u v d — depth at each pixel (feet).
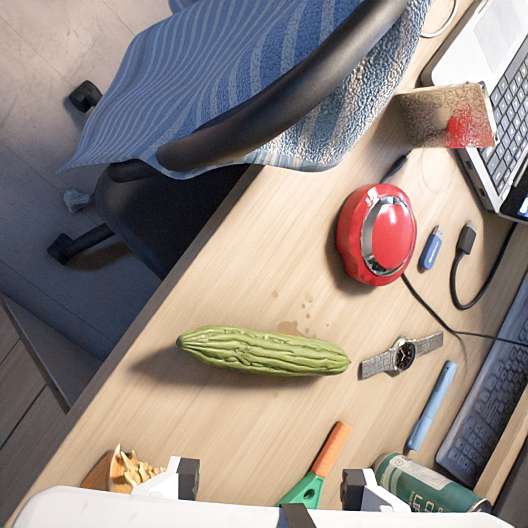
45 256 3.331
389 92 1.012
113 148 1.430
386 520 0.619
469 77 1.776
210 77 1.199
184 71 1.480
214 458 1.416
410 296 1.819
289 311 1.498
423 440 2.016
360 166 1.584
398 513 0.638
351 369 1.690
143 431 1.274
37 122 3.174
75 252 3.187
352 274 1.572
